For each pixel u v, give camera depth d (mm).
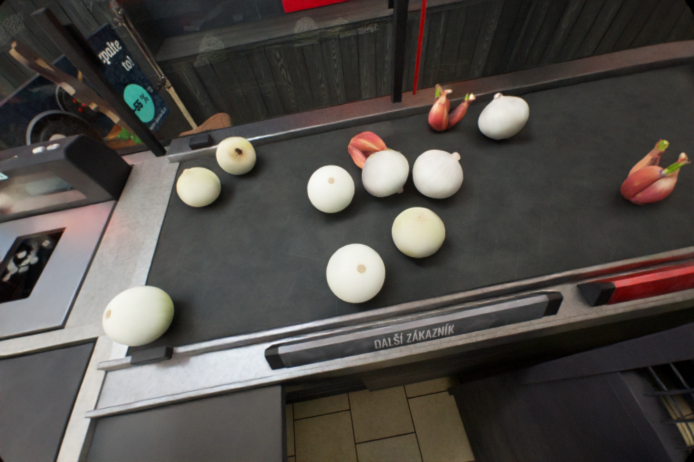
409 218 393
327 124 631
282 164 598
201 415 353
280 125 647
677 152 496
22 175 513
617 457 325
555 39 1534
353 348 358
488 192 493
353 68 1794
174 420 353
